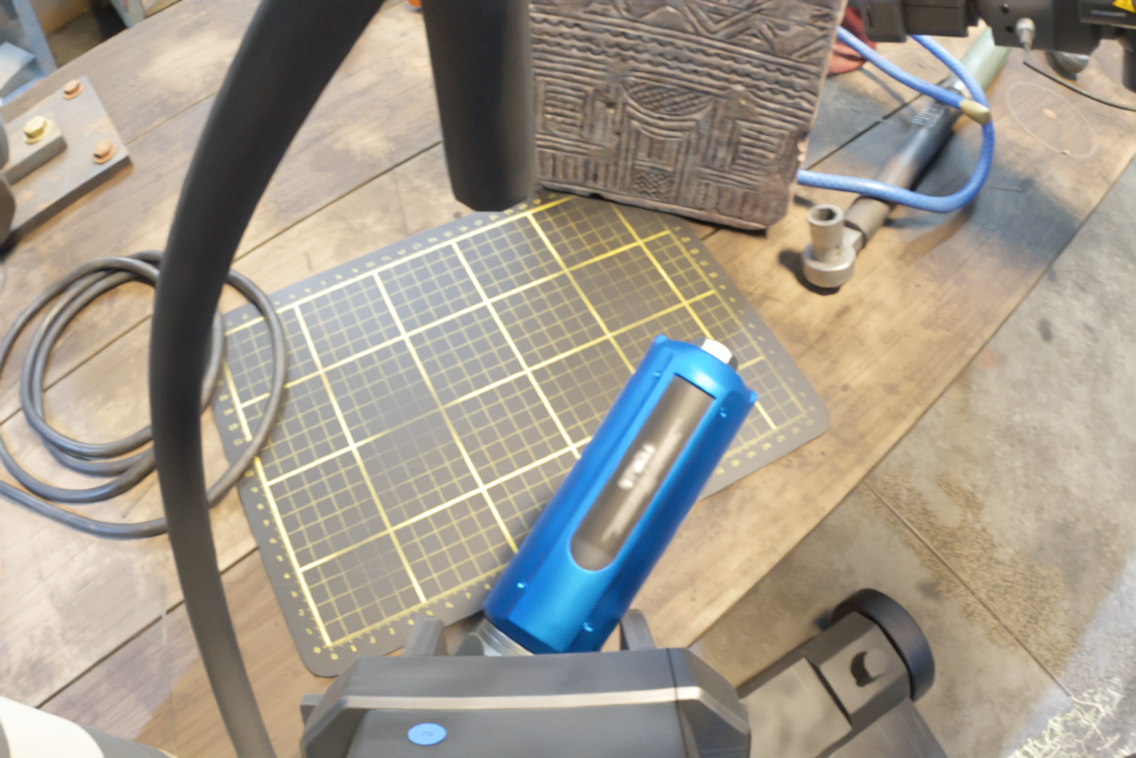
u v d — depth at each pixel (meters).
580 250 0.476
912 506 1.344
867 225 0.478
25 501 0.364
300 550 0.372
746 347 0.448
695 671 0.200
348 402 0.415
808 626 1.227
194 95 0.545
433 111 0.539
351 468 0.396
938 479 1.374
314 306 0.445
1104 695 1.159
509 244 0.475
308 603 0.359
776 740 0.953
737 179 0.458
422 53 0.574
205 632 0.084
